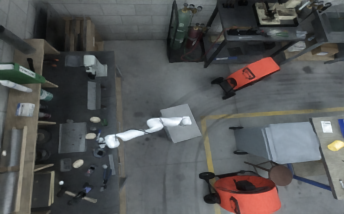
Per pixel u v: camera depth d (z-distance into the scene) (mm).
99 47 2605
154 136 2414
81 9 2038
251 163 2444
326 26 2133
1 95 1270
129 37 2703
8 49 1370
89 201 1405
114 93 1662
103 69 1684
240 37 1905
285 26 2003
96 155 1457
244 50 2718
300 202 2368
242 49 2733
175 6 1777
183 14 1887
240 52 2707
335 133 1827
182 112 1871
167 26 2487
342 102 2849
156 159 2336
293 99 2777
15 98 1306
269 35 1957
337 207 2398
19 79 1234
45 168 1438
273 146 1663
